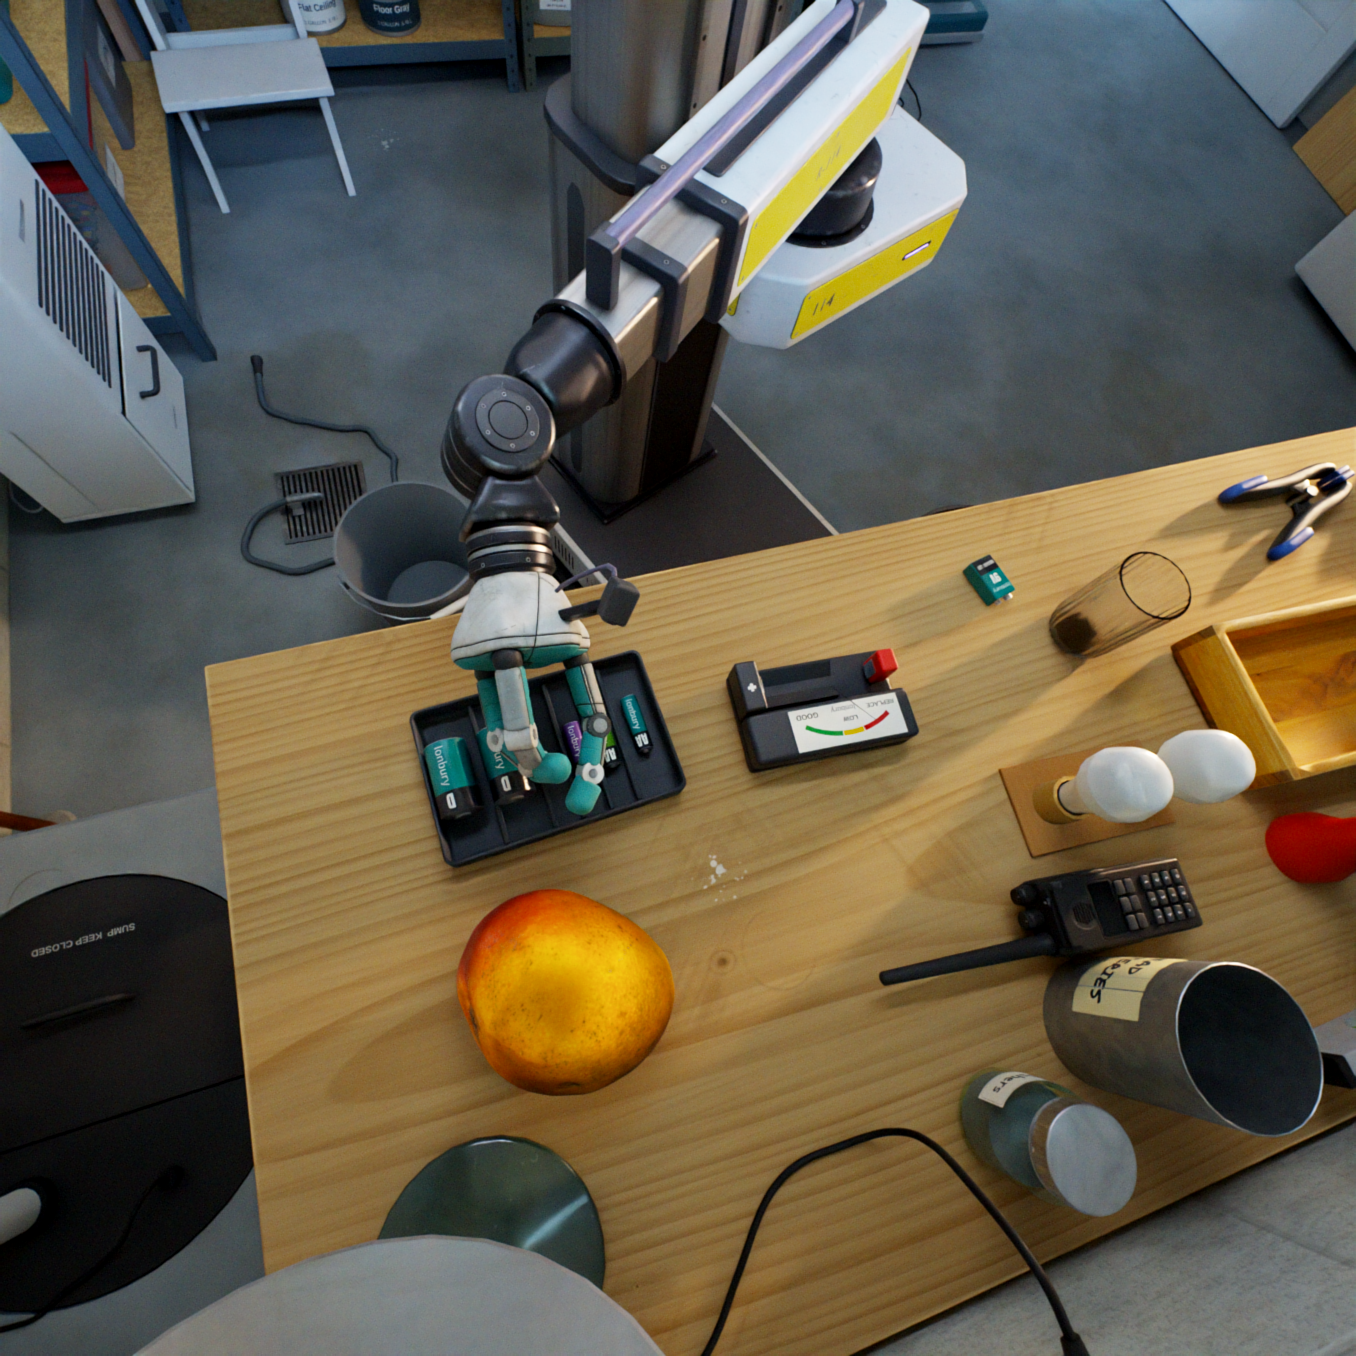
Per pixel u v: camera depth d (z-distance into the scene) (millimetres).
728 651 621
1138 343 2094
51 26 1287
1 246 1020
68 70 1258
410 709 570
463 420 431
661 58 690
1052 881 541
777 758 558
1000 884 578
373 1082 480
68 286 1185
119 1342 794
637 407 1131
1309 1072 435
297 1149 462
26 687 1388
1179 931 548
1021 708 636
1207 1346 402
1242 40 2574
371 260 1858
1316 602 717
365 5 1901
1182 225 2309
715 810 572
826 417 1858
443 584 1561
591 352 474
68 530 1508
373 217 1910
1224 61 2643
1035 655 657
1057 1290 483
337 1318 219
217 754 541
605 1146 483
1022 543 699
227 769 538
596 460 1259
